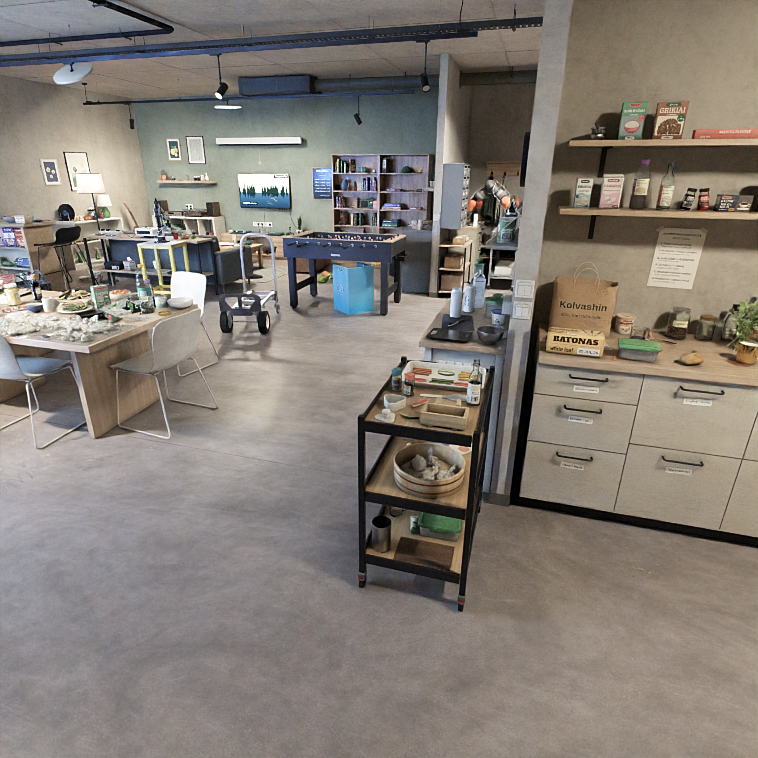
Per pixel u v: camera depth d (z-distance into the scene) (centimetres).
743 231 243.2
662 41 226.0
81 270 894.5
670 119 223.4
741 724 166.6
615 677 181.8
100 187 747.9
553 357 232.0
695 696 175.3
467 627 201.3
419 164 902.2
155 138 1032.7
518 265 226.3
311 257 628.1
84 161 925.2
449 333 265.6
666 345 248.7
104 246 752.7
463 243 687.0
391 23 483.8
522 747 159.5
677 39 224.3
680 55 226.0
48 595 215.1
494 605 211.5
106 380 341.9
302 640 195.3
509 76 682.0
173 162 1040.6
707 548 244.2
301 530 254.7
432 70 712.4
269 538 249.0
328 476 299.5
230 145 975.3
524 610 209.2
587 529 256.6
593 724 166.3
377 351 505.5
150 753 157.3
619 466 243.9
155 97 1000.8
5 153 788.3
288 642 194.4
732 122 229.3
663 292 262.9
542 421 246.9
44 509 269.2
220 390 414.6
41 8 444.1
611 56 233.2
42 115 839.3
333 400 397.9
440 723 166.3
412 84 720.8
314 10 445.6
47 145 853.8
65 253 887.5
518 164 856.7
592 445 244.0
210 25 494.3
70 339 291.7
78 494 281.7
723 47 220.8
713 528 241.7
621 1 225.0
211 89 894.7
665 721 167.3
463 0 416.8
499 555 238.9
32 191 837.7
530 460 256.4
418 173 876.4
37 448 323.3
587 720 167.5
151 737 161.7
